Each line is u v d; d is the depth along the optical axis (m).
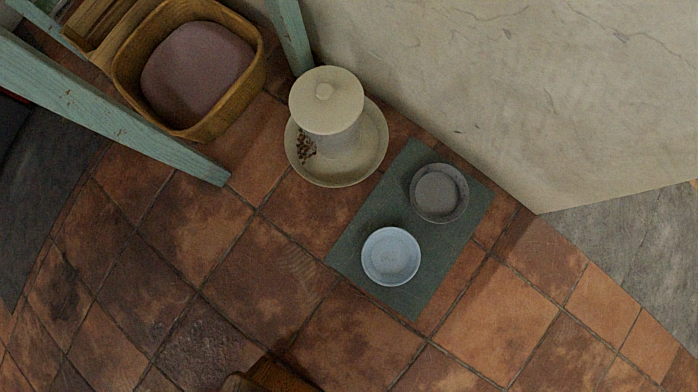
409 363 0.686
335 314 0.701
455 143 0.714
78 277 0.713
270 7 0.514
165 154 0.489
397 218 0.729
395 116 0.768
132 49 0.707
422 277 0.709
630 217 0.727
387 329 0.695
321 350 0.689
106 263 0.717
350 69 0.729
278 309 0.703
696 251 0.708
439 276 0.709
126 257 0.720
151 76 0.729
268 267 0.717
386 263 0.708
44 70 0.224
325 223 0.731
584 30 0.266
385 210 0.731
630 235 0.719
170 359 0.682
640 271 0.705
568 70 0.327
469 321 0.696
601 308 0.693
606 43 0.259
